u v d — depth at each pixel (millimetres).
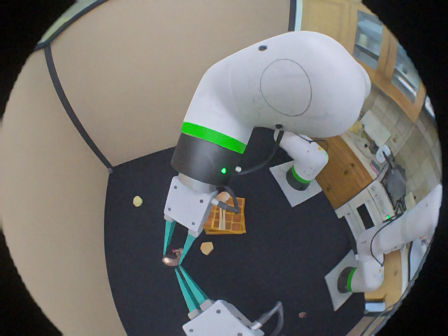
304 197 640
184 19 305
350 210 746
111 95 461
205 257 510
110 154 721
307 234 537
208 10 288
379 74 269
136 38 303
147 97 562
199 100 157
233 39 441
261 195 672
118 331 190
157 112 652
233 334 75
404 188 290
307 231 546
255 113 118
